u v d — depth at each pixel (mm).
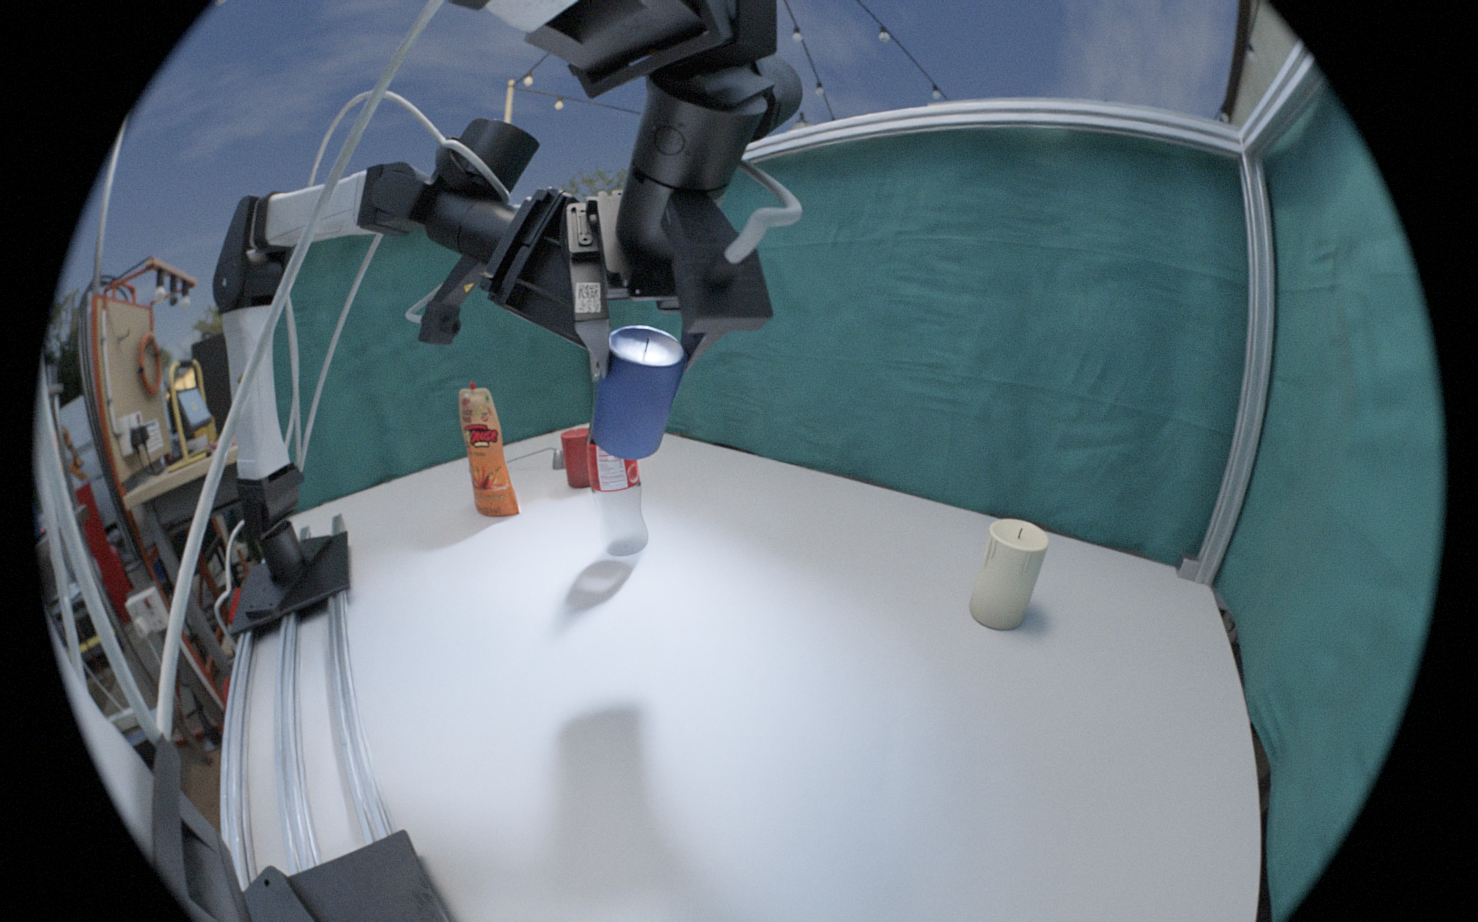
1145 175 274
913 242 527
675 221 178
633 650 349
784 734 266
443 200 258
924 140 454
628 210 203
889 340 606
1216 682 193
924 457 616
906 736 252
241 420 256
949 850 163
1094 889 101
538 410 1025
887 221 543
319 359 569
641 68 132
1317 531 118
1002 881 133
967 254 481
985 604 347
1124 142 273
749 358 793
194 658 460
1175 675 225
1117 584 369
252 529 281
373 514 592
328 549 420
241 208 164
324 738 190
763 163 632
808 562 480
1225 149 157
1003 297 472
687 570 471
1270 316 193
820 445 744
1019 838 156
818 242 629
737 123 150
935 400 580
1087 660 280
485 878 140
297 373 348
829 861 171
